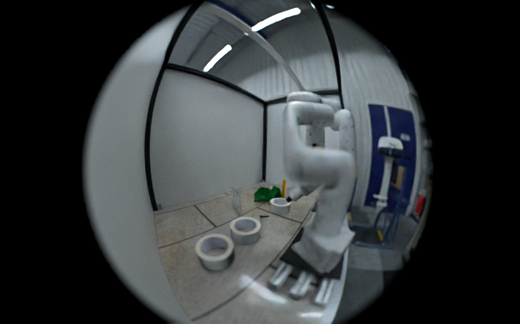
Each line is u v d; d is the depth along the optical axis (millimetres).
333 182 193
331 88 1682
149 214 278
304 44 1672
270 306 111
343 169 175
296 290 132
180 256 217
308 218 479
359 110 1386
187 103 523
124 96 58
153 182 431
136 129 181
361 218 1279
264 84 2742
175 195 541
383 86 800
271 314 89
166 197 495
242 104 872
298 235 321
